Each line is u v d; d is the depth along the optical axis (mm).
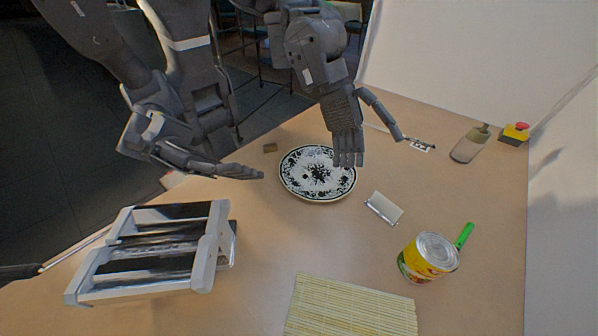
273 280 423
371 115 916
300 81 374
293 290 410
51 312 373
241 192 585
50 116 2212
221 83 717
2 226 1287
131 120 351
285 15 344
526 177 659
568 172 504
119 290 278
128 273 297
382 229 513
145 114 346
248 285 415
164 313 377
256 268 439
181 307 385
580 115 595
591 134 507
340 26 355
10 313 370
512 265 457
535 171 640
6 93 2566
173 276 308
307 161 674
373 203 550
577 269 348
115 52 483
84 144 1889
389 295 400
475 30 769
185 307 385
